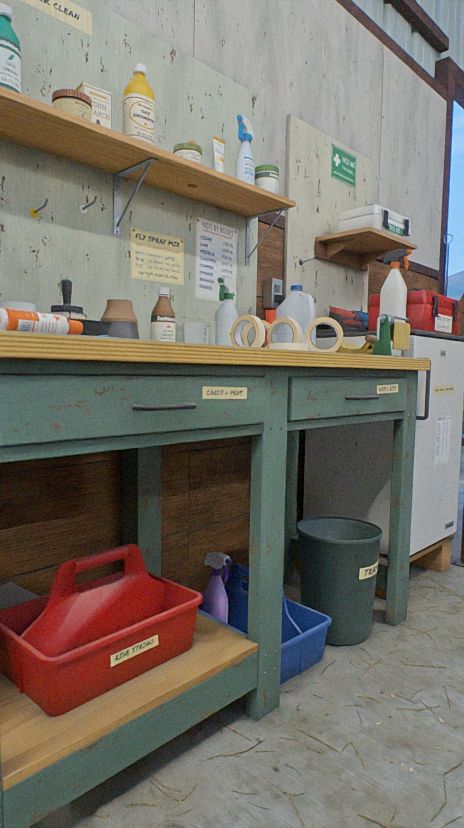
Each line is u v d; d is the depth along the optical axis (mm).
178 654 1195
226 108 1825
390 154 2667
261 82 1968
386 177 2655
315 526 1835
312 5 2148
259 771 1119
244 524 2072
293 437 2101
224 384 1105
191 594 1247
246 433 1179
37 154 1367
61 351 817
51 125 1226
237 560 2058
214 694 1161
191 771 1116
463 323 2768
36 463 1444
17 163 1332
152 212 1636
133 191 1581
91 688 1024
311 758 1160
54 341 808
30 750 893
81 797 1043
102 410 901
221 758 1155
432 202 3038
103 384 899
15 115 1180
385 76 2583
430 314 1992
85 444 893
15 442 797
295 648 1448
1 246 1319
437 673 1499
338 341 1541
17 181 1335
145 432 969
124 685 1082
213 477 1932
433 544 2173
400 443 1725
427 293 1964
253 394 1172
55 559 1506
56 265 1425
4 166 1310
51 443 849
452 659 1574
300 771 1121
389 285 1953
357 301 2506
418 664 1544
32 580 1460
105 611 1176
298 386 1286
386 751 1185
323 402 1367
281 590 1308
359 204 2461
